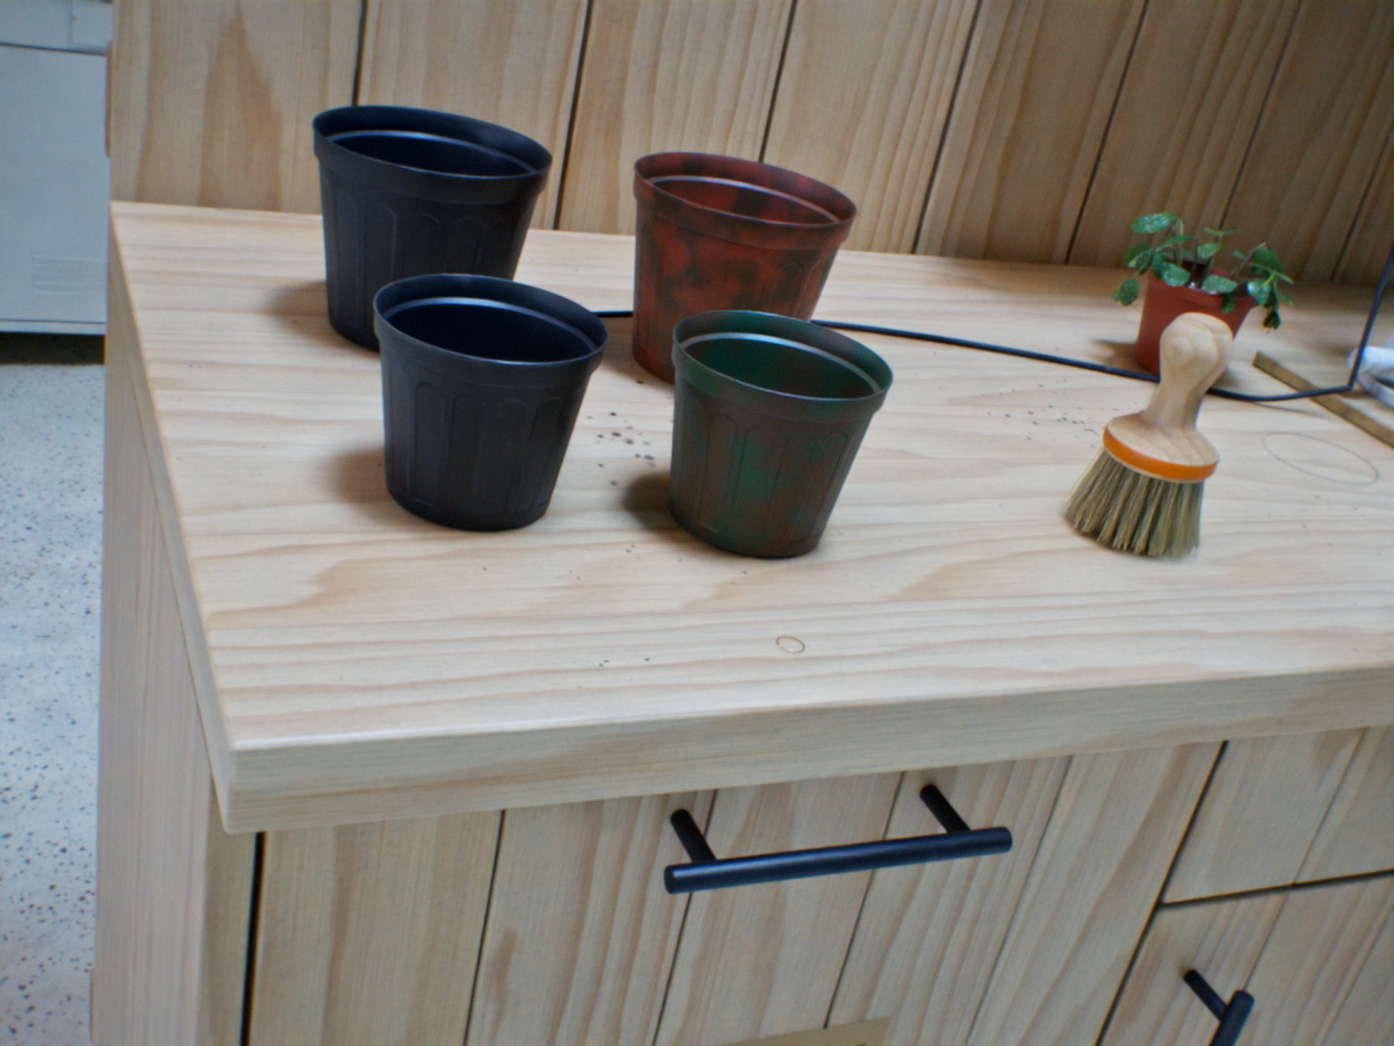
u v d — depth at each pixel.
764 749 0.620
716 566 0.704
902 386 0.959
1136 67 1.224
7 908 1.620
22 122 2.522
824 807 0.709
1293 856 0.875
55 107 2.530
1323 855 0.887
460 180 0.787
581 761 0.586
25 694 1.939
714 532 0.714
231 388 0.771
